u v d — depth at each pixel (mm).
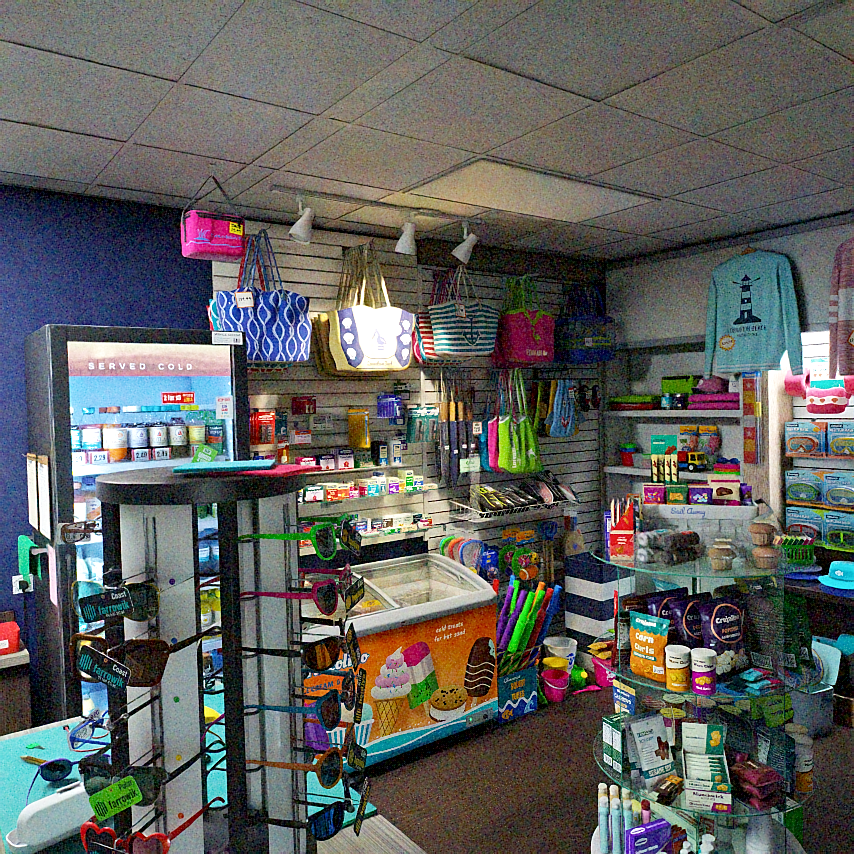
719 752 2538
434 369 4551
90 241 3383
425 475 4510
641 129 2735
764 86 2376
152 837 910
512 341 4597
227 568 988
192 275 3666
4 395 3184
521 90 2351
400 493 4176
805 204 3876
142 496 963
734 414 4610
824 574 4465
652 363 5440
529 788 3442
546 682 4400
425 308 4505
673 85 2350
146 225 3531
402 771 3631
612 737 2654
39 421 2928
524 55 2122
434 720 3778
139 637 996
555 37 2021
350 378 4135
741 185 3496
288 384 3964
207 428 3172
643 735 2558
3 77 2176
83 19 1862
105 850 899
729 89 2392
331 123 2595
